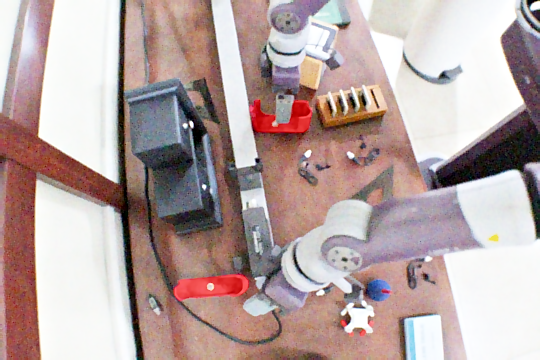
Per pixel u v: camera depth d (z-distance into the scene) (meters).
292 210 0.711
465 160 1.099
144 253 0.696
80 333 0.488
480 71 1.767
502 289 1.422
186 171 0.622
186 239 0.702
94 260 0.591
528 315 1.378
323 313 0.648
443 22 1.391
